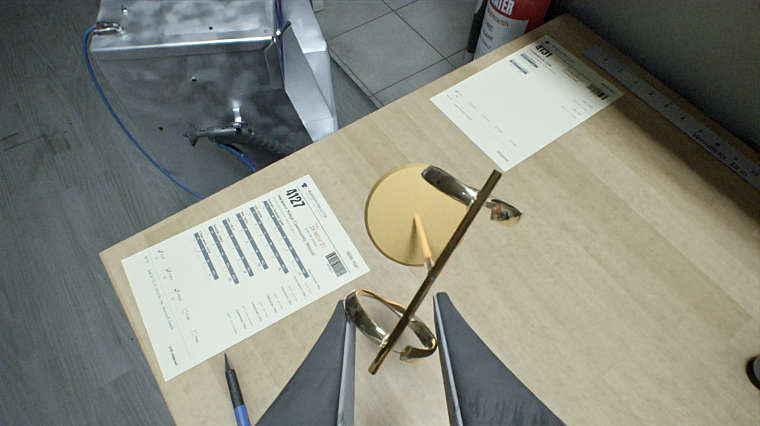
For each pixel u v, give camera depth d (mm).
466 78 637
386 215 219
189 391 432
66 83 1701
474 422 110
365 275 492
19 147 1556
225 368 435
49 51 1781
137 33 623
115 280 484
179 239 508
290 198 537
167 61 635
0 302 1293
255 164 849
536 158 572
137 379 1200
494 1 698
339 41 1839
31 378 1196
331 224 521
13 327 1260
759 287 494
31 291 1311
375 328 137
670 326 471
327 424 113
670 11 607
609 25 688
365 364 447
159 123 732
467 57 974
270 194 539
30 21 1863
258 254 501
